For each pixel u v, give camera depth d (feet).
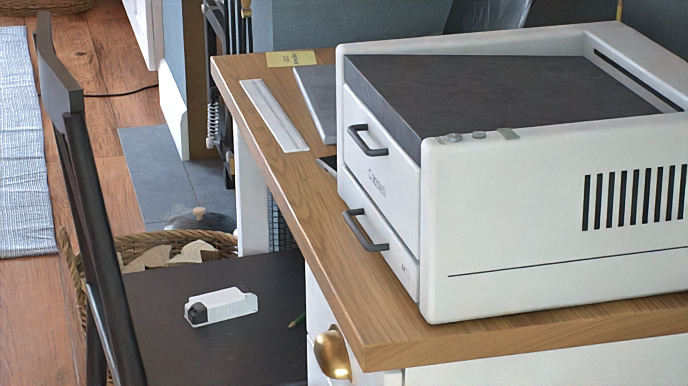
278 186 6.124
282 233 8.806
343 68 5.683
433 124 4.941
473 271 4.881
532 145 4.767
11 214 12.072
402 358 4.886
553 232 4.905
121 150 13.443
